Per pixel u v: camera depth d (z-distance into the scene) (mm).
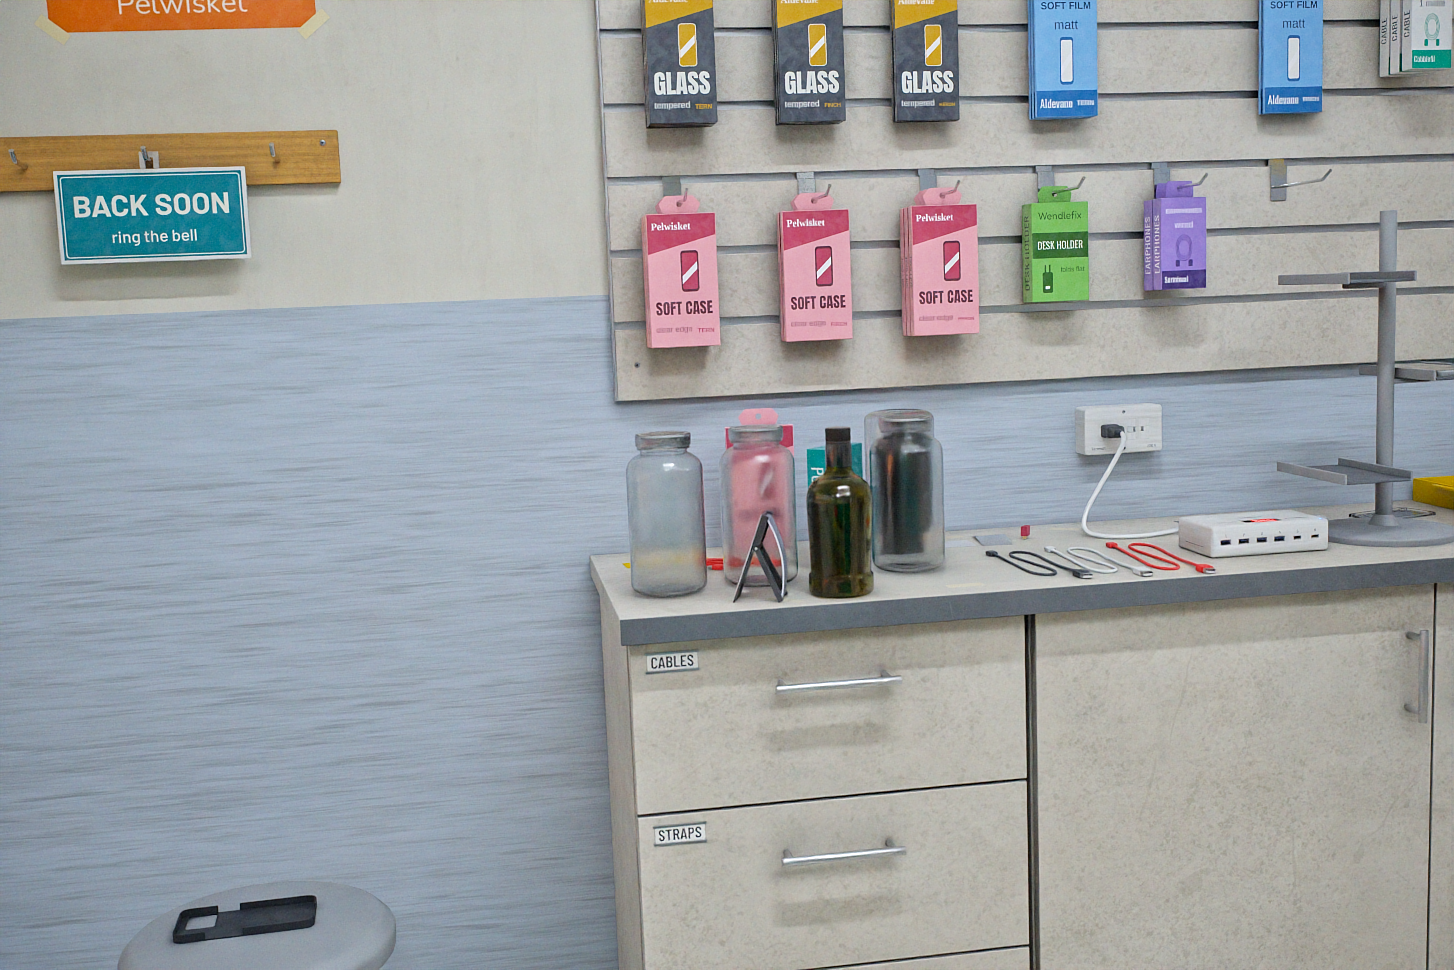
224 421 2071
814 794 1832
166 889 2135
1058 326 2231
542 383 2135
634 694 1780
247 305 2057
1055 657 1862
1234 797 1925
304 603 2118
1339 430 2346
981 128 2176
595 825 2226
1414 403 2362
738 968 1843
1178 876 1926
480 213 2093
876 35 2135
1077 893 1906
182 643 2097
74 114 1992
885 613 1787
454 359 2111
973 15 2154
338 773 2155
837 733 1827
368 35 2041
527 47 2077
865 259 2171
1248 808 1931
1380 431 2052
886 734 1838
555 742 2201
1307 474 2052
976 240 2117
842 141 2145
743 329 2154
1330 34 2245
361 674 2143
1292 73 2210
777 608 1765
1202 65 2219
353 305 2080
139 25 1992
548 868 2222
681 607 1790
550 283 2120
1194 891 1932
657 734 1790
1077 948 1915
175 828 2126
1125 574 1879
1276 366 2295
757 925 1840
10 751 2077
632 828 1854
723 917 1832
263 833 2147
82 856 2110
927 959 1883
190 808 2126
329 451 2099
